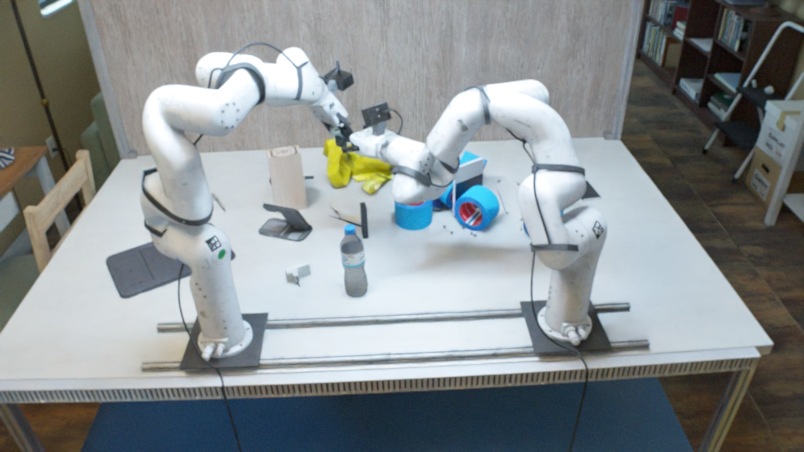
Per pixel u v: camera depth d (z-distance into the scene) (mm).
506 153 2246
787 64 3661
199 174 1165
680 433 1846
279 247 1781
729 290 1572
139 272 1673
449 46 2128
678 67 4601
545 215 1206
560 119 1236
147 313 1548
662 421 1888
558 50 2151
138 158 2284
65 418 2219
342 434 1883
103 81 2112
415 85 2201
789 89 3751
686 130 4187
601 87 2234
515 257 1717
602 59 2175
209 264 1246
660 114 4419
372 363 1388
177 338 1470
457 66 2169
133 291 1604
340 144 1632
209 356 1349
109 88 2125
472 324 1494
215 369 1379
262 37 2081
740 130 3646
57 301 1591
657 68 5021
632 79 5022
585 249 1245
